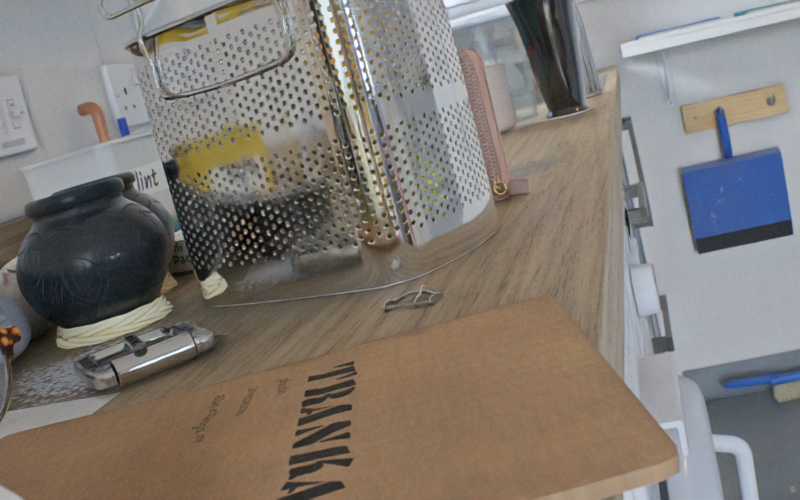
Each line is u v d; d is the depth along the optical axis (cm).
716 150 222.1
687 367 236.7
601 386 22.5
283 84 41.5
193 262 48.5
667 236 229.8
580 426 20.5
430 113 43.5
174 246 62.6
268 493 21.4
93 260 45.8
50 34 105.1
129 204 49.1
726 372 233.8
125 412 31.5
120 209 48.0
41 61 102.5
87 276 45.8
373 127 41.0
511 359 26.4
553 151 77.5
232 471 23.4
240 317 44.3
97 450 28.0
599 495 17.8
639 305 77.2
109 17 42.5
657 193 227.8
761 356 231.5
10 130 93.6
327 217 42.4
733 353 233.1
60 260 45.6
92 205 47.4
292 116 41.7
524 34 107.7
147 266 47.9
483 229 46.6
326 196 42.2
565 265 37.5
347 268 42.7
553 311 29.9
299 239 43.6
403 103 42.0
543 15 105.3
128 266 46.9
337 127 40.9
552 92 108.4
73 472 26.4
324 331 37.3
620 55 221.8
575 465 18.7
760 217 217.6
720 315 231.5
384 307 37.6
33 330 53.0
